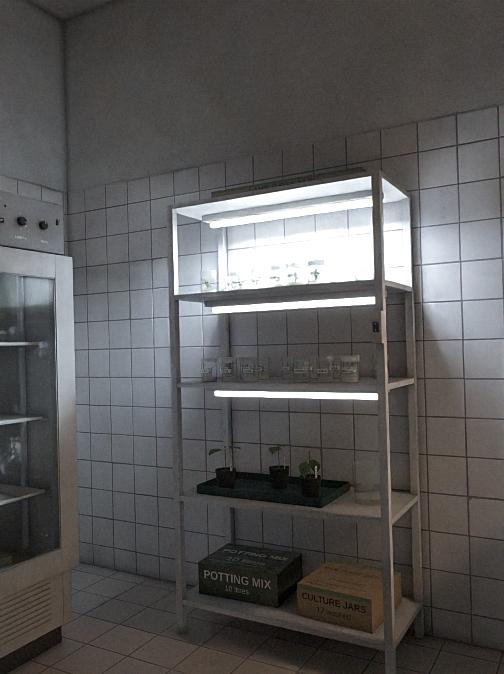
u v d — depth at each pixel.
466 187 2.297
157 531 3.029
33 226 2.272
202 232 2.891
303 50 2.637
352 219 2.521
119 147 3.155
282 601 2.377
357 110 2.517
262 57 2.737
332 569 2.404
